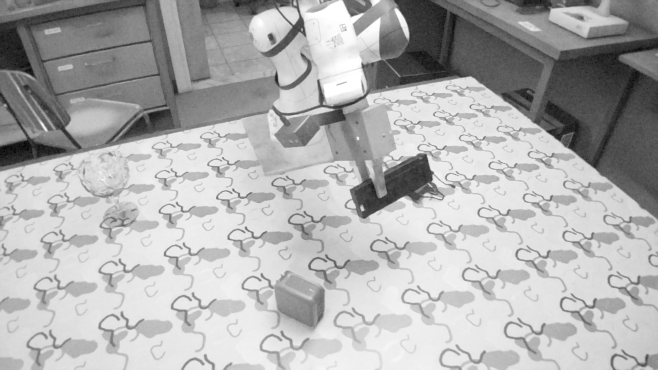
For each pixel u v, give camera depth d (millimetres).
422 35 2869
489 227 1017
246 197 1101
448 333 801
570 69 2076
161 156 1238
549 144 1287
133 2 2055
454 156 1237
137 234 998
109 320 816
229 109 2843
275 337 797
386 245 975
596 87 1956
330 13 722
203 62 3105
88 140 1802
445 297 865
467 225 1022
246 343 786
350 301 860
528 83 2376
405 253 957
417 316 831
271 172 1163
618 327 794
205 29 4015
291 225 1025
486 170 1186
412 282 895
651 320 802
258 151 1235
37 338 776
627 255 939
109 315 825
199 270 918
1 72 1396
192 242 981
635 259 929
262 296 869
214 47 3665
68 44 2065
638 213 1047
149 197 1100
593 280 887
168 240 985
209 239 989
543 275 902
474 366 747
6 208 1062
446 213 1055
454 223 1028
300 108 1189
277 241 985
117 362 748
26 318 809
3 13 1835
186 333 800
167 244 975
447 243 979
